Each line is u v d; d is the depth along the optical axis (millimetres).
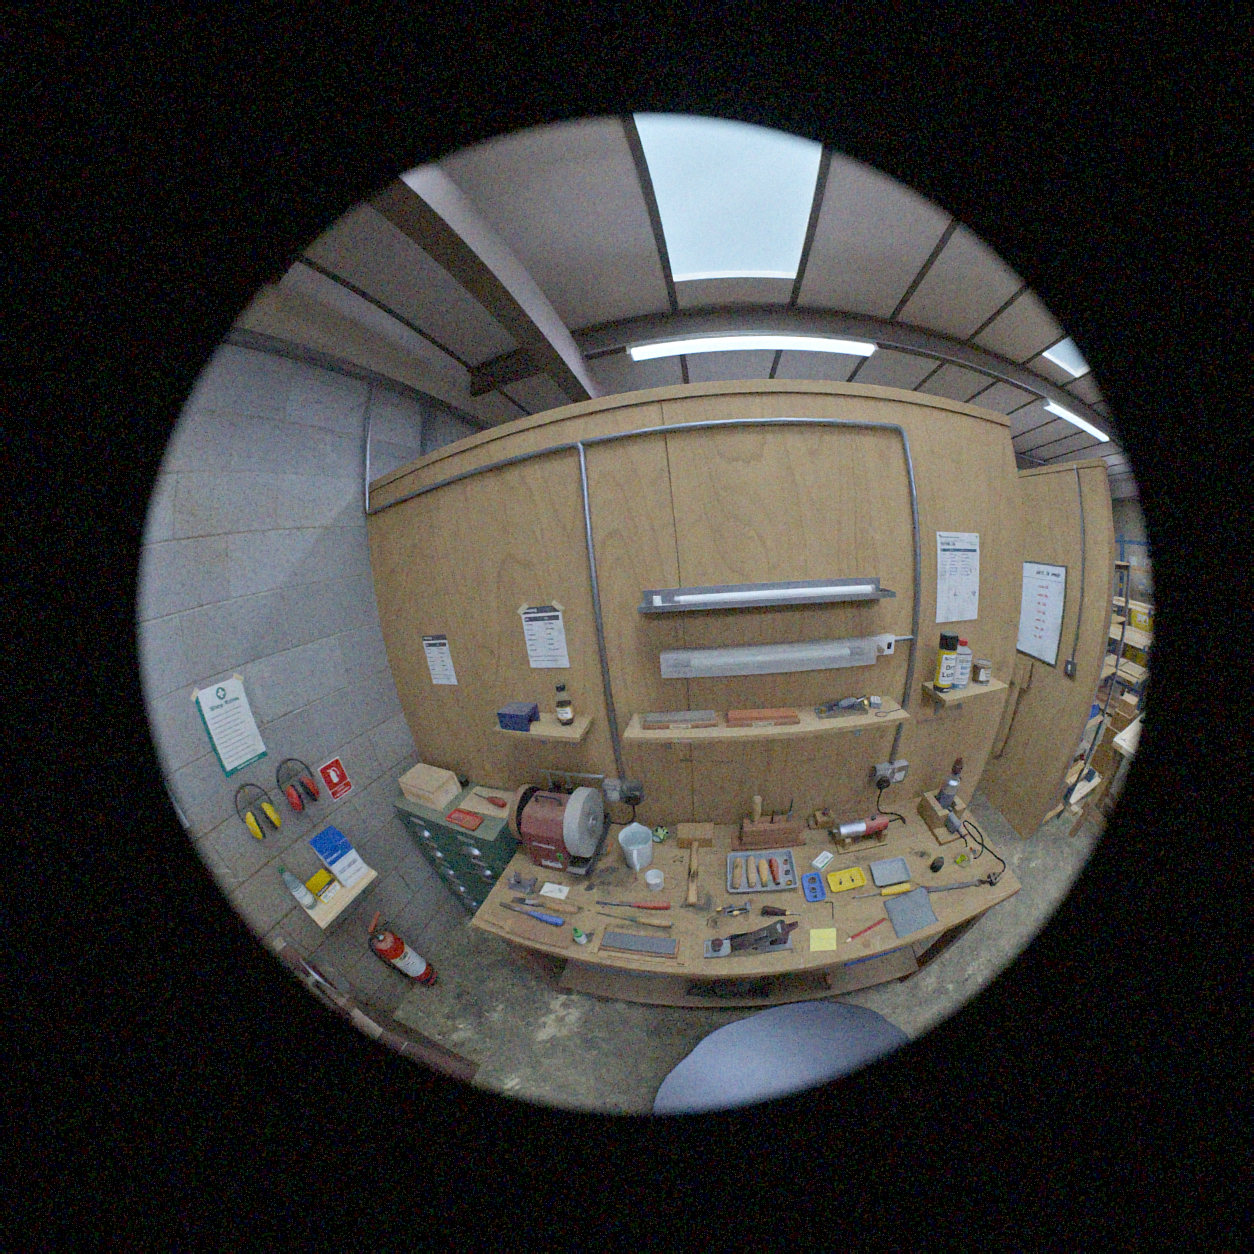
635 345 1516
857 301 1080
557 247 838
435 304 989
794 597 798
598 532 955
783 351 1768
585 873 838
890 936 438
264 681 617
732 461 848
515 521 995
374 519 1112
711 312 1388
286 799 584
